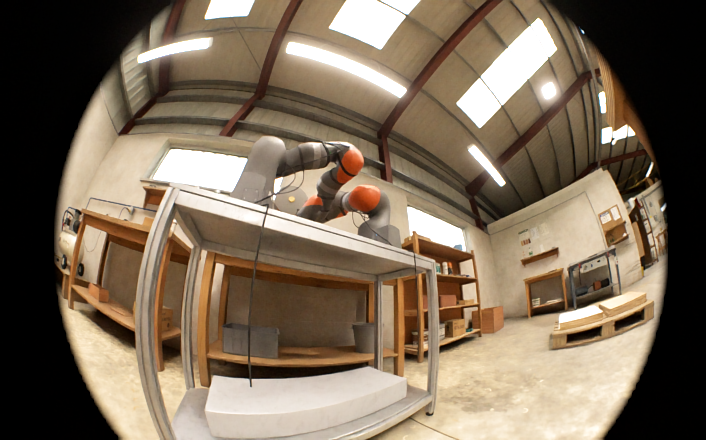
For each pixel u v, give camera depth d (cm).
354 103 277.8
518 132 280.3
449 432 39.3
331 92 252.1
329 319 159.3
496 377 75.7
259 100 198.4
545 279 253.0
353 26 135.4
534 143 303.7
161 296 56.2
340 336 158.6
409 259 71.3
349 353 123.4
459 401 62.7
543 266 268.6
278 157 59.2
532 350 92.7
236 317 119.0
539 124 227.4
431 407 57.0
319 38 148.1
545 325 148.4
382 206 94.5
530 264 302.7
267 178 55.5
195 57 86.9
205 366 57.5
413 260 72.9
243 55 138.3
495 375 79.2
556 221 242.8
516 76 158.8
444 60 183.5
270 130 199.9
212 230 48.1
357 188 92.2
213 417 19.6
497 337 182.4
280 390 45.6
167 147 112.5
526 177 430.2
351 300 176.3
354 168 82.2
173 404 23.4
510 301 335.1
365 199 89.5
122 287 53.8
